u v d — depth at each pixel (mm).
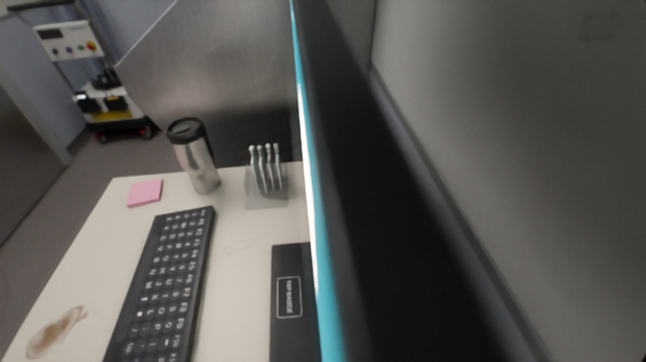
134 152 2167
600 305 206
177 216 635
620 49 178
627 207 183
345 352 58
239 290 515
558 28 221
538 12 237
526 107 259
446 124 404
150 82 774
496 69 294
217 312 489
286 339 439
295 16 251
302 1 284
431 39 425
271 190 697
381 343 57
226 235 607
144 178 763
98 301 517
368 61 770
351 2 672
